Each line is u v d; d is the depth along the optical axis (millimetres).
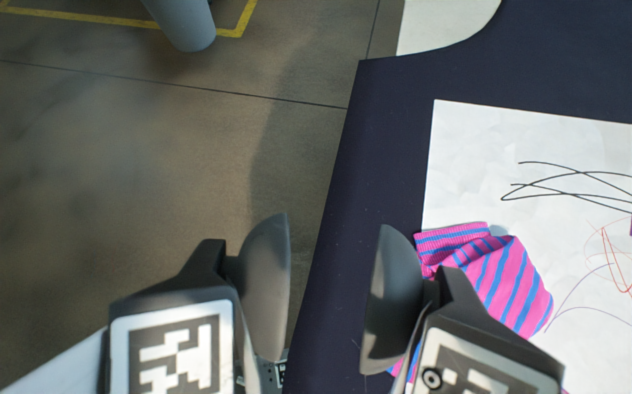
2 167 1284
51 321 1014
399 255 73
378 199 293
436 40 372
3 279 1084
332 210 291
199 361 51
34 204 1200
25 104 1422
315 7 1554
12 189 1236
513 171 294
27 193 1223
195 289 52
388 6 1518
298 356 243
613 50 345
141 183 1205
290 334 947
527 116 318
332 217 288
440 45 368
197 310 52
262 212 1118
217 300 53
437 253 263
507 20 376
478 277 243
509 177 292
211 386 52
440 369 51
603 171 288
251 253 74
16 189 1235
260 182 1169
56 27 1635
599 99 320
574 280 251
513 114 320
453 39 370
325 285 264
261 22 1537
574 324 238
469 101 331
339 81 1345
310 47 1442
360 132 325
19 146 1324
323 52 1423
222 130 1282
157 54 1496
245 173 1190
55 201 1199
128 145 1284
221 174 1196
